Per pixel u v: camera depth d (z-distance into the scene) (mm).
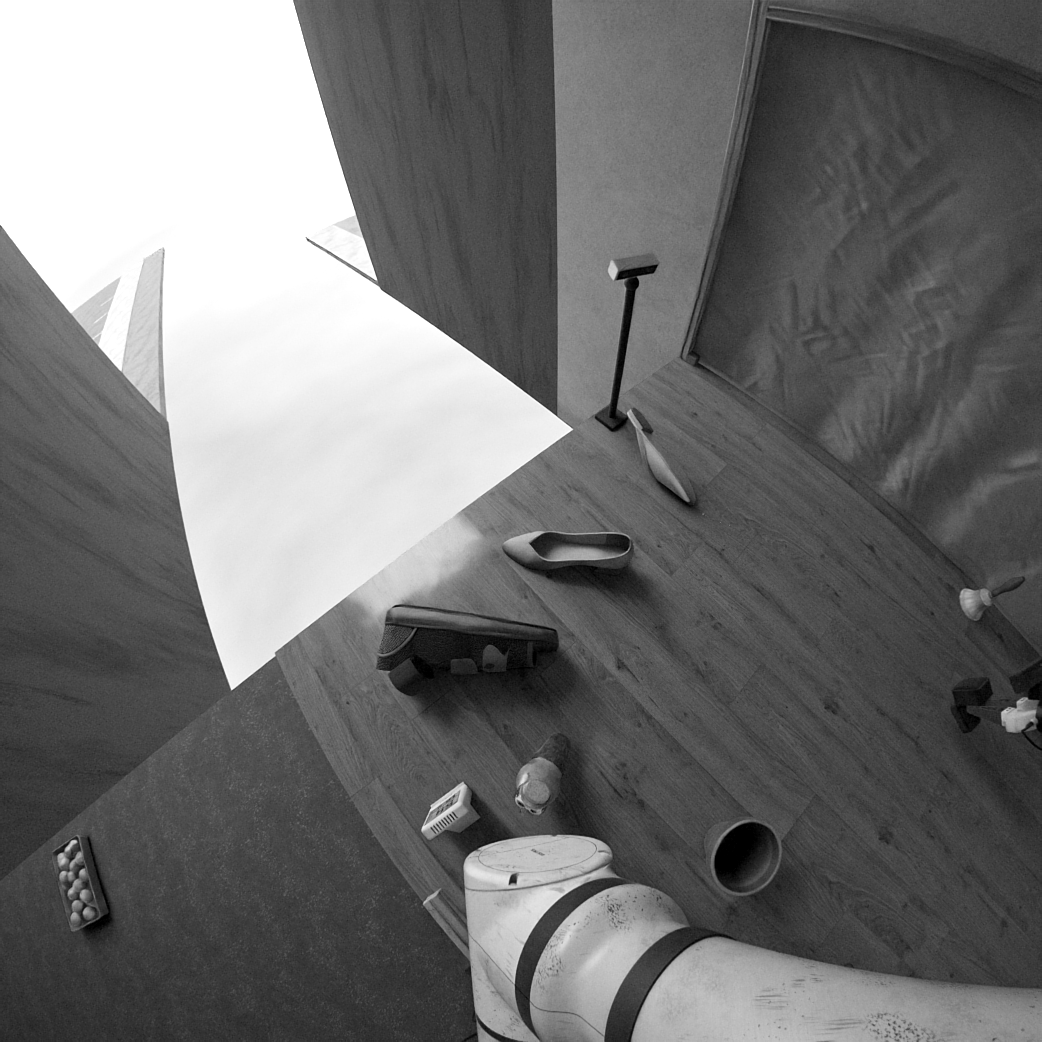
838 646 616
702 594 699
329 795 1223
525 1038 181
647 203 920
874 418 700
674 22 500
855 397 720
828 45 319
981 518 566
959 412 524
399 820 528
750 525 765
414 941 940
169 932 838
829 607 657
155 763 1236
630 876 465
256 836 1118
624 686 627
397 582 751
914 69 255
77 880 828
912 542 705
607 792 539
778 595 682
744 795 510
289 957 866
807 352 757
